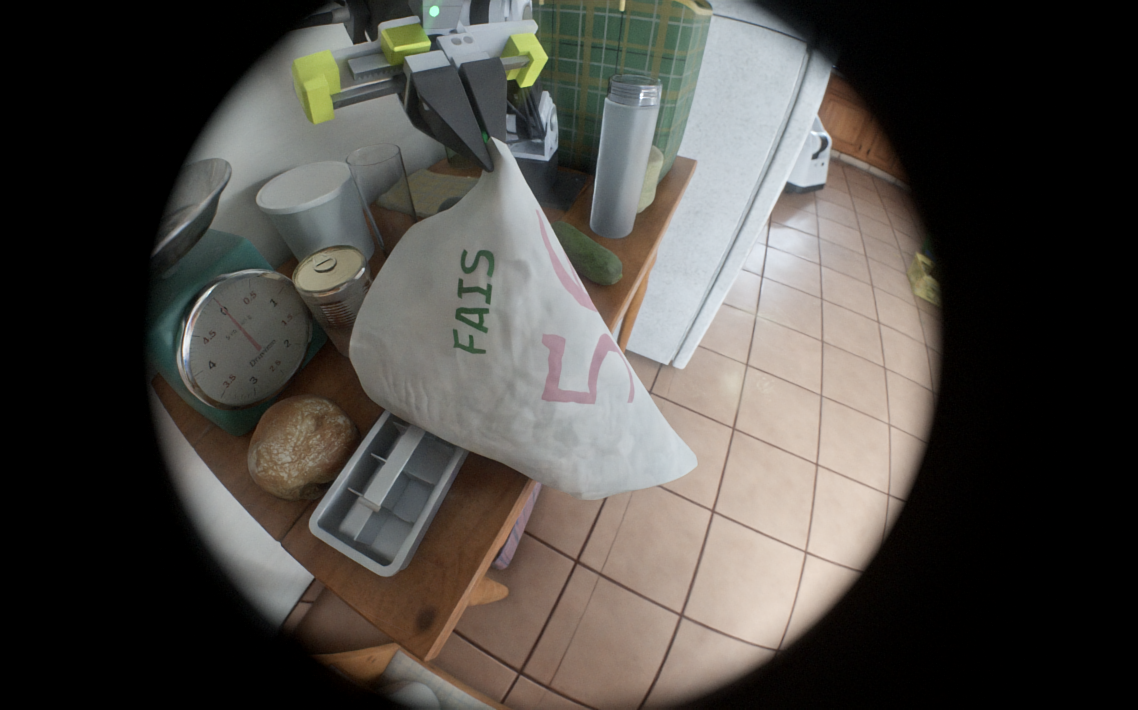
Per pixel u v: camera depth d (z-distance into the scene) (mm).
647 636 861
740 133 731
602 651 840
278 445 261
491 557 279
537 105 472
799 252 1992
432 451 321
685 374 1424
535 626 882
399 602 244
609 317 437
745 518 1061
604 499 1113
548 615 902
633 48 481
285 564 744
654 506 1095
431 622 236
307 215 532
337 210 579
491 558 281
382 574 227
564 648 846
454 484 305
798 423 1276
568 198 605
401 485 289
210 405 270
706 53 649
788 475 1147
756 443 1228
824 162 2299
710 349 1510
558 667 816
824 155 2305
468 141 186
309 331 363
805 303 1706
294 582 791
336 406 312
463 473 312
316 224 553
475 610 904
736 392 1369
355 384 370
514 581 956
